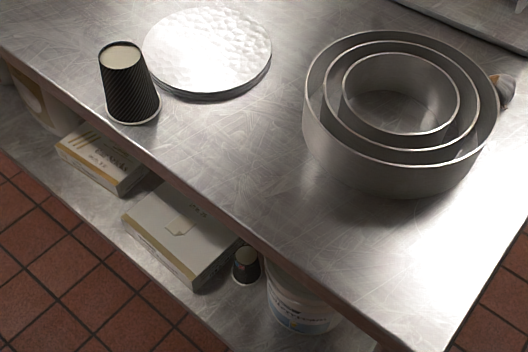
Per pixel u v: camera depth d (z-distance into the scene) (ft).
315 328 3.846
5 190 5.653
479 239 2.065
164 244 4.176
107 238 4.468
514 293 5.123
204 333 4.783
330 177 2.224
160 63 2.559
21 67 2.658
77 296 4.962
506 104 2.481
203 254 4.133
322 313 3.579
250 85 2.523
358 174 2.109
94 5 2.870
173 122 2.384
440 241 2.053
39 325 4.792
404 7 2.950
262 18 2.857
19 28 2.731
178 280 4.241
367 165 2.040
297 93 2.521
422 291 1.925
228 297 4.166
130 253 4.374
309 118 2.199
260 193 2.163
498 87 2.385
